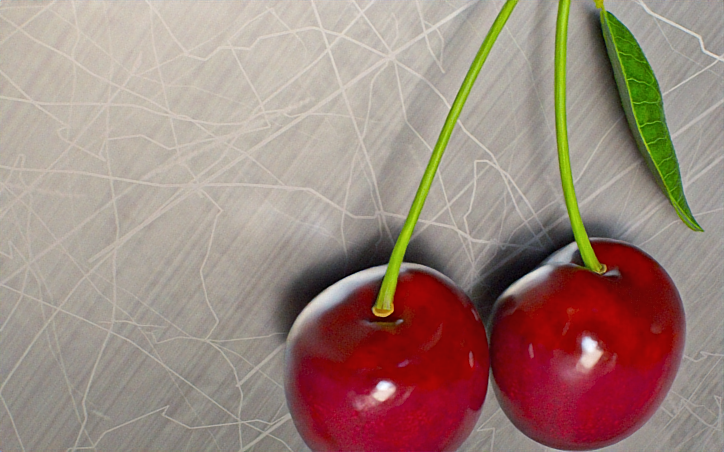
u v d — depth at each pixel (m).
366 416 0.160
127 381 0.178
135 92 0.162
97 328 0.174
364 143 0.173
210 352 0.180
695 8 0.178
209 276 0.175
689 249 0.195
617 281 0.173
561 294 0.169
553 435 0.174
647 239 0.192
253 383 0.184
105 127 0.162
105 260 0.170
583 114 0.180
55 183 0.164
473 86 0.174
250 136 0.168
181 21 0.160
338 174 0.174
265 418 0.187
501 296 0.176
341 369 0.160
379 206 0.177
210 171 0.169
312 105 0.169
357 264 0.180
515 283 0.175
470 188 0.180
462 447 0.198
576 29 0.174
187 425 0.184
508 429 0.199
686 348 0.202
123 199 0.167
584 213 0.187
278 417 0.187
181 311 0.176
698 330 0.201
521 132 0.179
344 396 0.160
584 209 0.187
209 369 0.181
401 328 0.163
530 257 0.187
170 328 0.177
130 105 0.162
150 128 0.164
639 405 0.172
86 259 0.169
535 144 0.180
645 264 0.178
